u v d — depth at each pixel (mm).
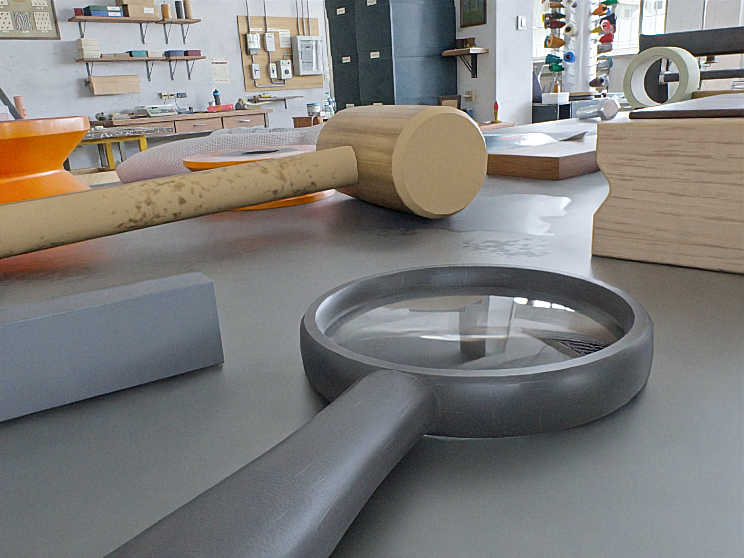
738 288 193
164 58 6196
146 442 126
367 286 180
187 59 6482
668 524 94
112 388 146
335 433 98
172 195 291
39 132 340
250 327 186
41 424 136
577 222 294
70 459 122
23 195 348
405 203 305
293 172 317
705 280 202
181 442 126
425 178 302
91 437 130
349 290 175
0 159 334
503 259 241
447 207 311
